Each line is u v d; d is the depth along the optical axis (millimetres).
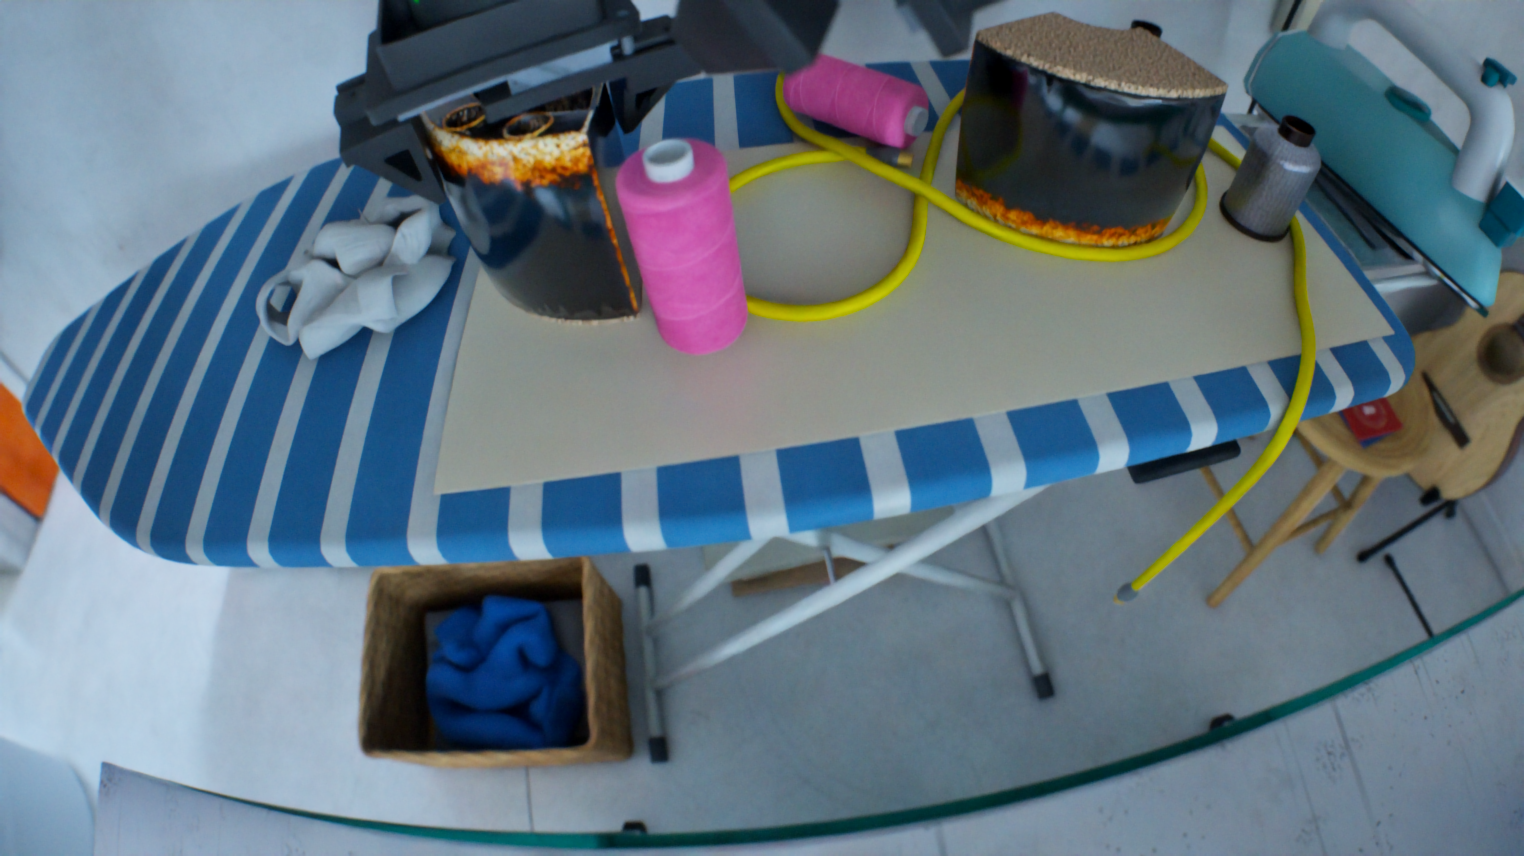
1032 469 275
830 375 293
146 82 318
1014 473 273
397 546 223
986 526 1175
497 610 871
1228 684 1015
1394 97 397
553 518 239
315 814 224
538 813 795
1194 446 297
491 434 258
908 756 928
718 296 264
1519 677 204
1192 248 370
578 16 202
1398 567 1162
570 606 946
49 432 206
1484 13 624
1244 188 370
